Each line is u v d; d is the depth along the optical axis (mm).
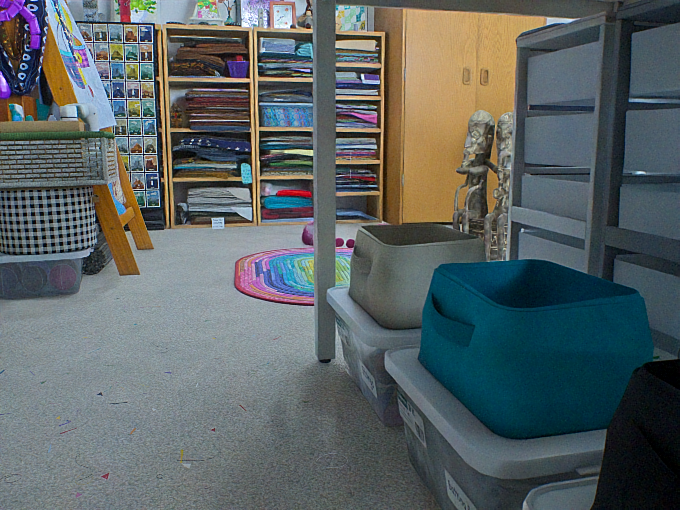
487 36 3799
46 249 2105
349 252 2999
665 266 1201
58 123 2050
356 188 4222
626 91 1118
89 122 2218
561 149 1320
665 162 1028
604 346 730
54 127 2049
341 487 978
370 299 1216
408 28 3676
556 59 1318
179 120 3727
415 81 3744
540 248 1416
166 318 1909
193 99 3847
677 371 549
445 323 818
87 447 1101
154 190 3753
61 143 2063
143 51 3589
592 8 1527
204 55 3704
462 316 808
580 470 678
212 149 3814
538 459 671
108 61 3552
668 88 1014
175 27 3625
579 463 684
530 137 1437
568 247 1308
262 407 1273
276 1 3920
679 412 457
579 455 682
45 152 2045
